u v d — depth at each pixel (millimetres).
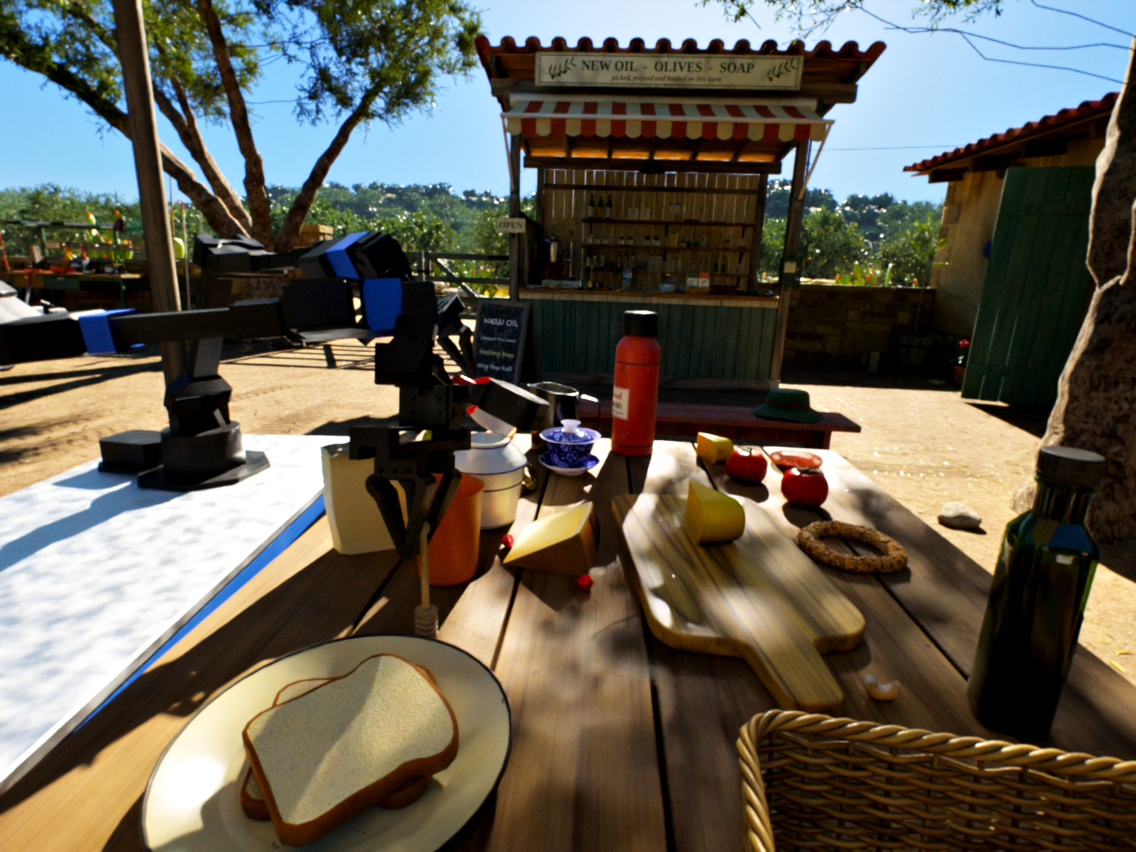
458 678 445
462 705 423
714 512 652
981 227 6619
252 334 442
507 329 4594
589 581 594
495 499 716
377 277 713
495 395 452
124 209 29459
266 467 1074
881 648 522
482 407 455
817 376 6746
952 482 3261
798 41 4740
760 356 5614
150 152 2209
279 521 862
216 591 696
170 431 1012
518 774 378
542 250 6874
